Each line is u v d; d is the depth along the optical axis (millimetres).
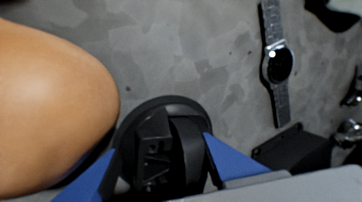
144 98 120
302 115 208
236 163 81
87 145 60
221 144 97
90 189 79
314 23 175
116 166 102
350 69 228
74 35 95
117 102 72
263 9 138
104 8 97
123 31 104
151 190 108
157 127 107
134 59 111
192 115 126
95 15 96
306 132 204
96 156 116
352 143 231
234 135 167
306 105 206
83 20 95
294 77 183
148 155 102
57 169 56
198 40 126
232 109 157
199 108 140
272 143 192
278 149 190
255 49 151
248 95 161
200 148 95
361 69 240
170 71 123
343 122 252
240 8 134
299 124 206
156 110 116
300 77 187
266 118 181
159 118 111
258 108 172
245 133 173
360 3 169
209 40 130
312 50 184
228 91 150
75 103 51
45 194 109
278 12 143
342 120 255
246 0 135
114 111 69
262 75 163
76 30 94
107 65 105
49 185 60
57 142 50
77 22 94
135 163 105
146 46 112
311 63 189
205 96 141
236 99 156
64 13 90
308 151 176
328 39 191
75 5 91
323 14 177
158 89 123
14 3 82
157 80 121
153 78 119
